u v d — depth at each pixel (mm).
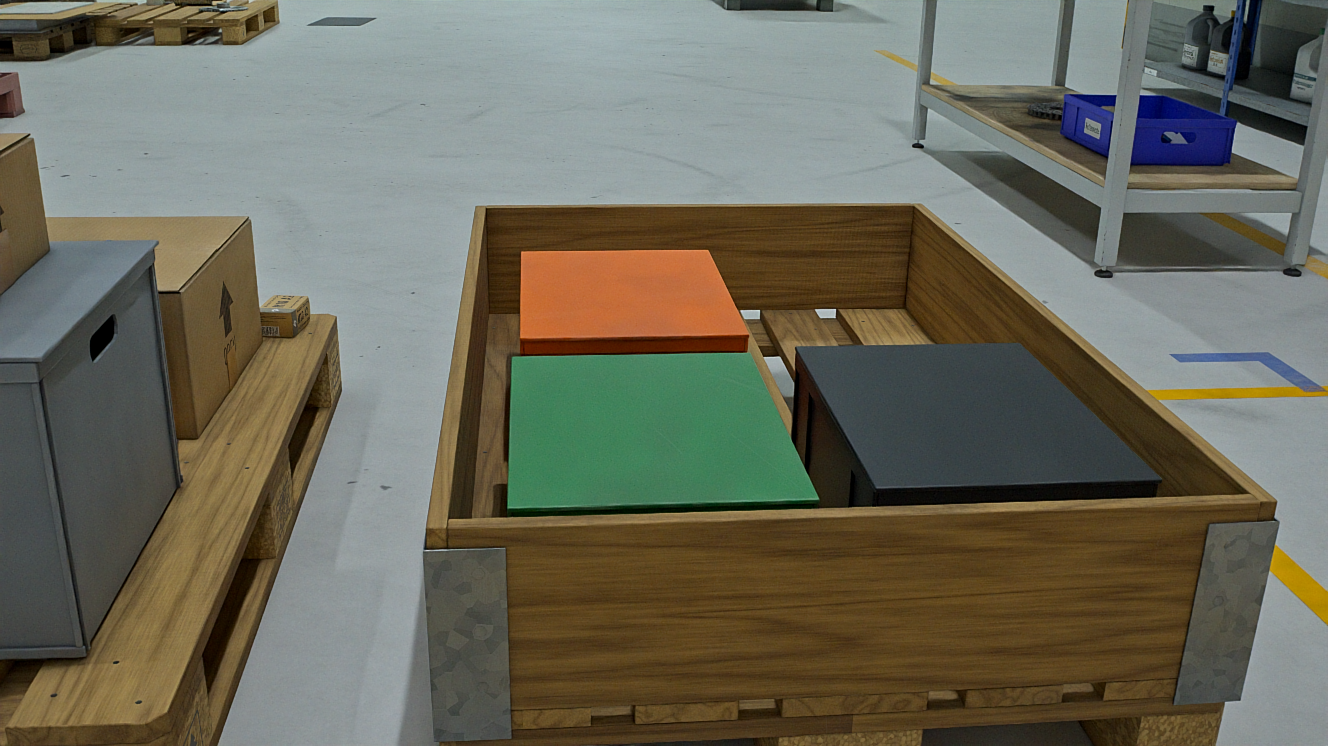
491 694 1189
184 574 1422
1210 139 3228
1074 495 1294
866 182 4032
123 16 7103
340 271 3024
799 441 1648
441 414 2230
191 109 5096
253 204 3627
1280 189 3098
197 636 1306
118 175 3958
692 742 1391
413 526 1844
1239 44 5260
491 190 3834
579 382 1511
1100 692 1271
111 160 4166
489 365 2053
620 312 1758
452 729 1199
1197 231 3541
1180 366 2523
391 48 7000
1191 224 3615
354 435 2139
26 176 1384
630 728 1221
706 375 1540
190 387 1735
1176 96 5926
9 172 1333
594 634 1180
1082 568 1207
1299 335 2716
